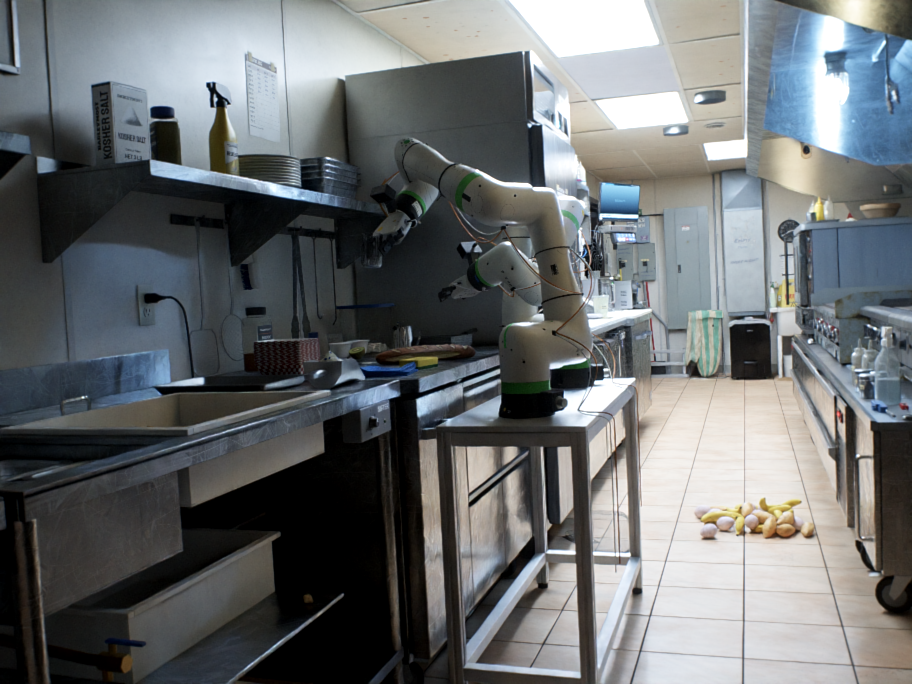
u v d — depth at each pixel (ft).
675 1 12.967
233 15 9.737
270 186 8.262
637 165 31.069
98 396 7.372
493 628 8.604
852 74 16.351
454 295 9.430
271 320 10.336
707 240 34.163
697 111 21.584
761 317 34.183
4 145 5.259
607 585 10.913
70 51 7.316
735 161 31.102
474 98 11.731
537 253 8.353
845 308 14.869
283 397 6.683
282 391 6.729
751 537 12.585
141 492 4.569
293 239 10.665
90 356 7.449
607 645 7.963
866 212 21.691
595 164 30.223
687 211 34.324
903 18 8.737
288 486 8.110
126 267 7.924
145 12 8.272
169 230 8.541
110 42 7.794
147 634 5.357
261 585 6.629
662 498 15.160
